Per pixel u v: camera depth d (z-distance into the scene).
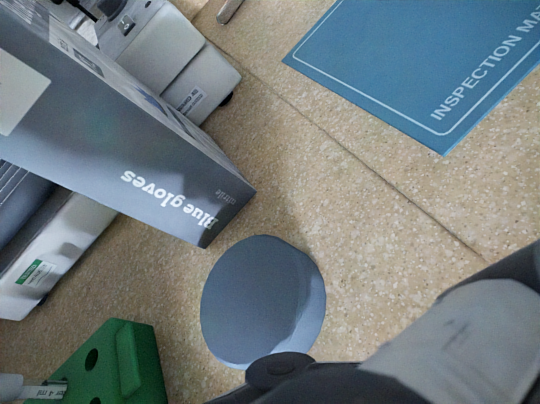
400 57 0.257
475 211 0.180
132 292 0.323
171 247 0.320
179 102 0.346
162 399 0.236
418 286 0.180
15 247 0.379
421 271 0.182
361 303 0.193
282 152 0.290
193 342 0.252
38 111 0.179
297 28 0.365
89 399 0.226
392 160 0.224
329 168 0.252
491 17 0.225
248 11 0.457
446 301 0.055
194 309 0.267
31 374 0.362
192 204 0.259
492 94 0.201
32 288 0.391
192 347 0.250
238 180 0.268
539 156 0.174
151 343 0.266
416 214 0.198
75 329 0.352
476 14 0.234
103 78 0.192
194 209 0.262
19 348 0.404
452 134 0.204
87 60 0.201
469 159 0.195
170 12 0.297
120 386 0.219
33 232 0.367
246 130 0.334
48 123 0.184
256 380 0.088
